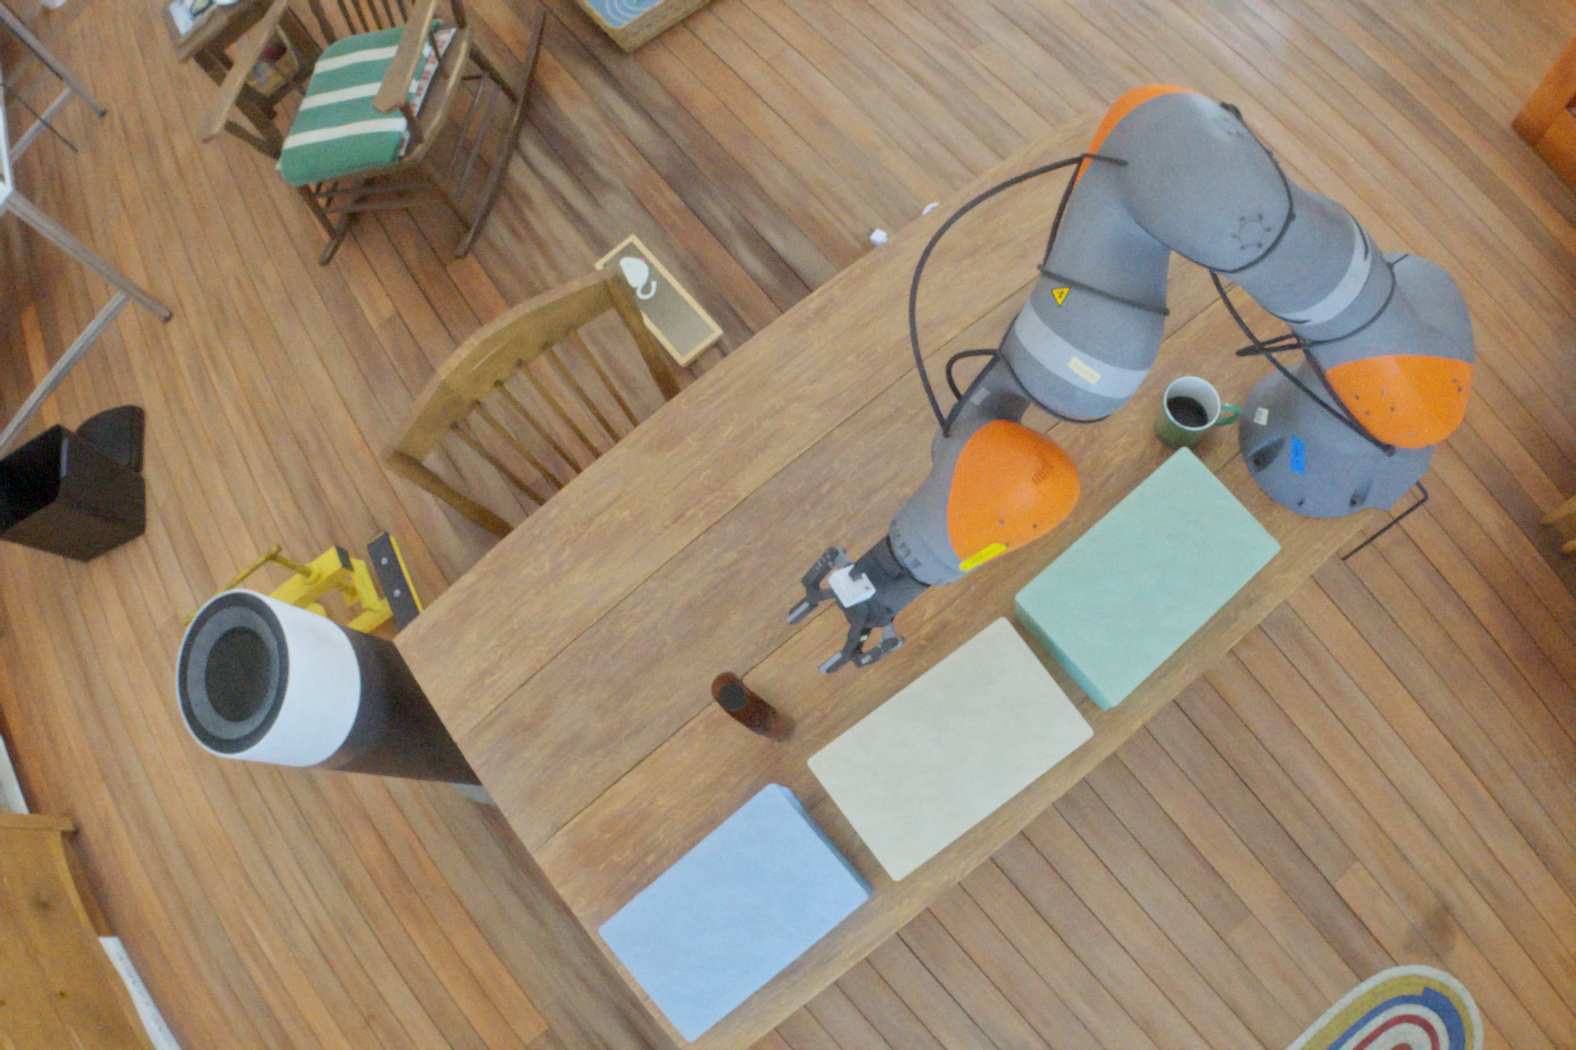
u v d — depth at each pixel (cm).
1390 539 227.4
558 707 143.5
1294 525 149.9
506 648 145.1
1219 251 85.1
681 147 246.7
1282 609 223.9
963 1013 206.4
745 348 154.6
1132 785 216.2
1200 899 211.5
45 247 246.2
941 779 130.9
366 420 231.5
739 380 153.6
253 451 229.9
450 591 146.7
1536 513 229.2
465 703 143.4
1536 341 238.5
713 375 153.7
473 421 231.3
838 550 121.1
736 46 253.7
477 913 208.5
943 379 153.8
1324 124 250.3
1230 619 147.0
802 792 141.7
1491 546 227.4
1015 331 100.7
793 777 142.1
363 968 205.1
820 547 148.5
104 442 221.7
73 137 256.2
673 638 145.7
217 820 210.6
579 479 150.4
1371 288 99.9
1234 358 155.1
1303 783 216.4
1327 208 93.0
